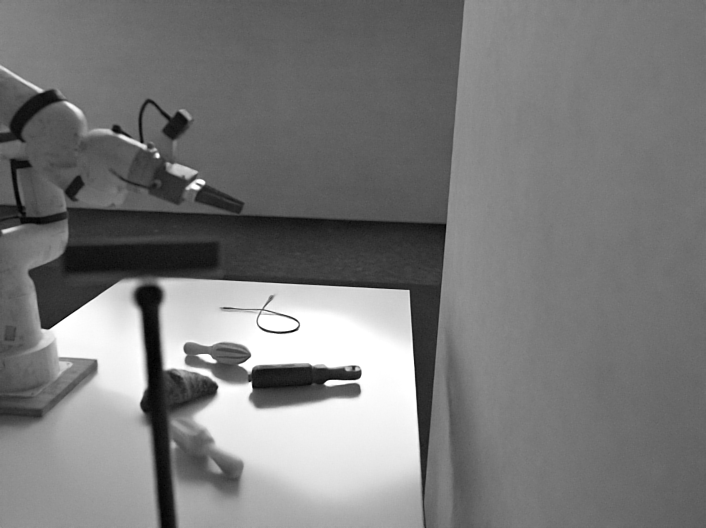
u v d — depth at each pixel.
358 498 0.798
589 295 0.491
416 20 5.541
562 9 0.611
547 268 0.621
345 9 5.553
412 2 5.495
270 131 5.955
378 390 1.086
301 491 0.809
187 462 0.863
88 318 1.374
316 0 5.546
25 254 0.980
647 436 0.374
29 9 5.747
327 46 5.666
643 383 0.384
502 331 0.835
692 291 0.328
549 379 0.595
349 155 5.976
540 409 0.622
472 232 1.166
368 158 5.972
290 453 0.892
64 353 1.195
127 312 1.416
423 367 2.936
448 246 1.591
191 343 1.192
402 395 1.071
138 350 1.218
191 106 5.931
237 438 0.925
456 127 1.534
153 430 0.510
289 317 1.416
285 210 6.201
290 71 5.761
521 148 0.769
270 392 1.067
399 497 0.803
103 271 0.449
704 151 0.323
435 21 5.532
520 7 0.817
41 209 1.044
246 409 1.009
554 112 0.622
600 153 0.481
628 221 0.419
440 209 6.085
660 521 0.352
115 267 0.452
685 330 0.334
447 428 1.422
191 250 0.467
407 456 0.893
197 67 5.809
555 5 0.638
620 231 0.433
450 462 1.336
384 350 1.253
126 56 5.823
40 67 5.913
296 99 5.840
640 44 0.413
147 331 0.480
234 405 1.020
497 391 0.850
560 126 0.598
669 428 0.347
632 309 0.406
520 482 0.692
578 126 0.541
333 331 1.342
